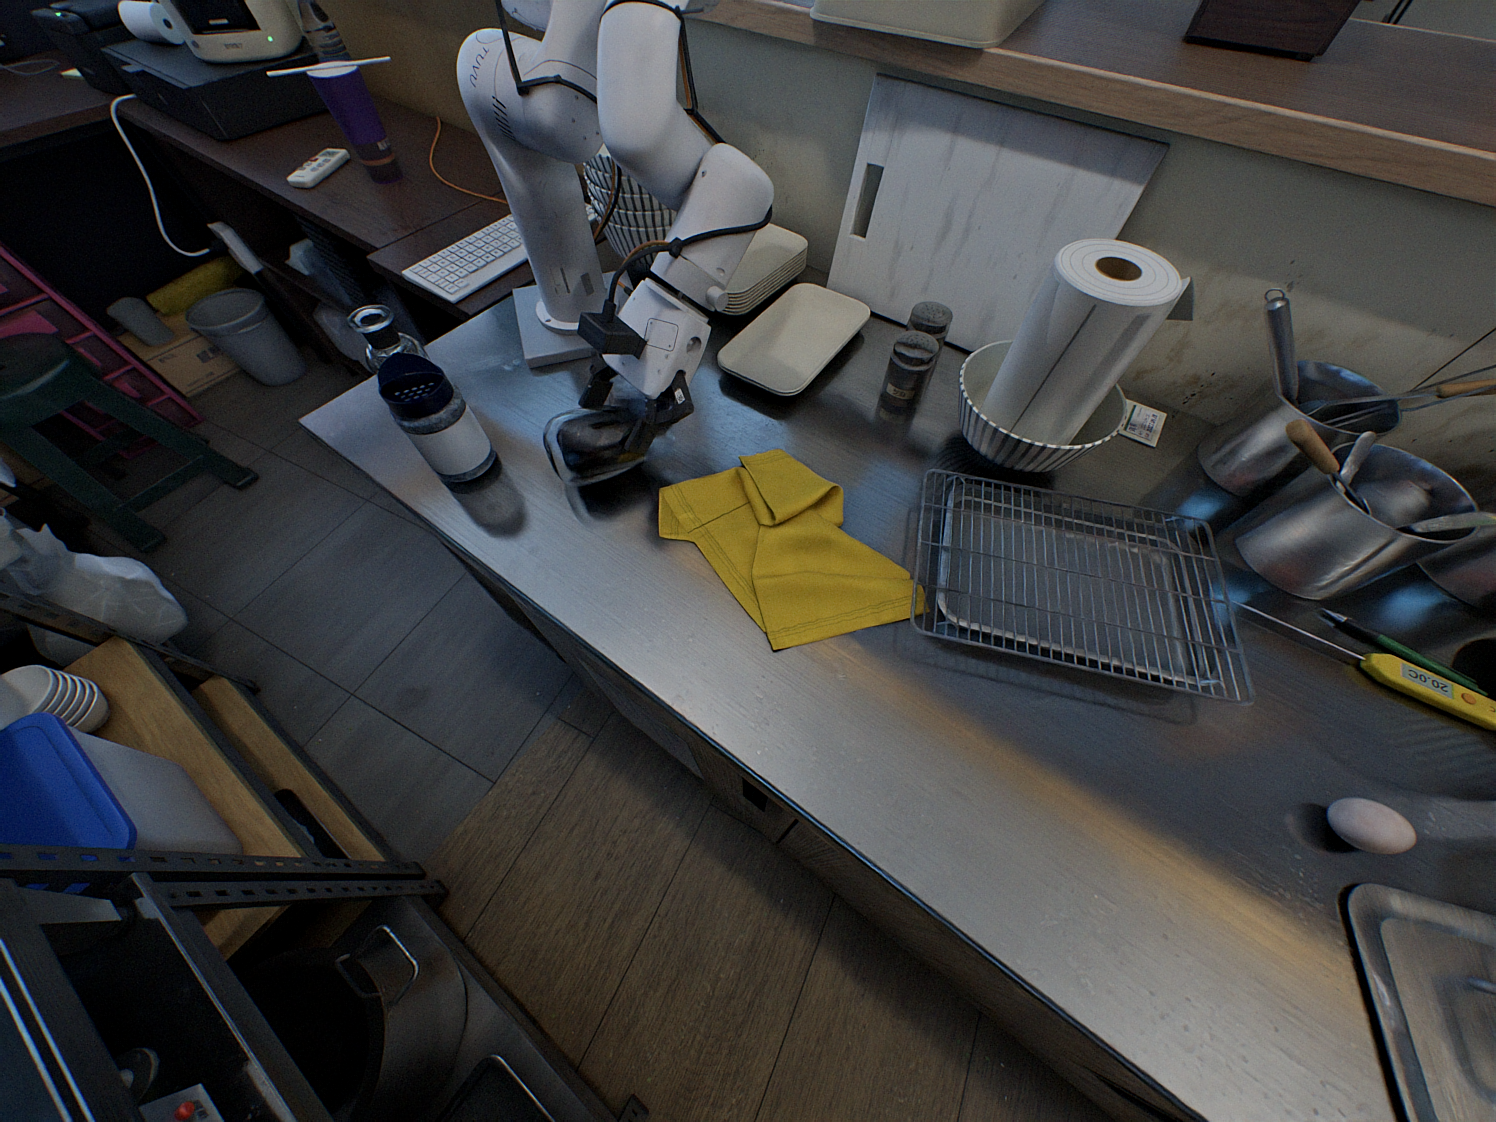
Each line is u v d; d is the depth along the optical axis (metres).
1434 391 0.549
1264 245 0.576
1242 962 0.401
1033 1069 0.951
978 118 0.634
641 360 0.556
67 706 0.868
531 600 0.561
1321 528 0.518
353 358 1.794
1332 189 0.521
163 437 1.454
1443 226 0.497
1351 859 0.438
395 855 1.077
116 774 0.746
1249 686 0.479
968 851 0.438
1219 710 0.504
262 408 1.844
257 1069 0.471
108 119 1.314
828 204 0.833
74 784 0.685
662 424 0.579
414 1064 0.716
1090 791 0.464
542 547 0.597
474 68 0.543
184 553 1.520
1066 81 0.551
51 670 0.875
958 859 0.435
